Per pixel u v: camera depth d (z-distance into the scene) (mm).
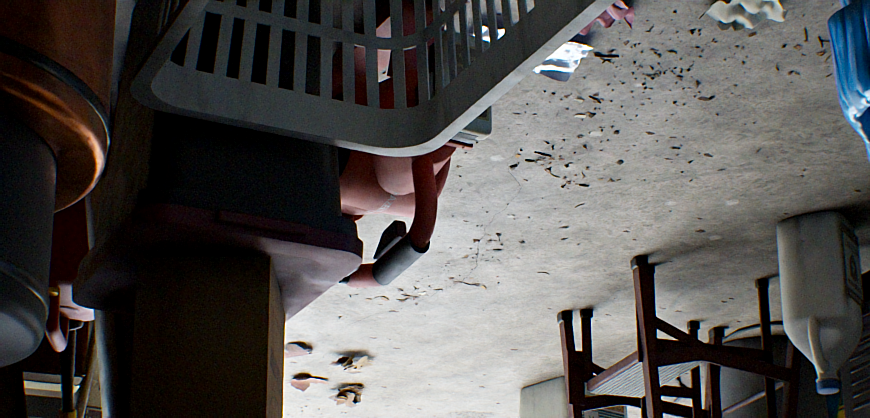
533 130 2708
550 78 2525
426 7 2271
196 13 1716
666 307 3607
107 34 1433
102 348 2299
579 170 2870
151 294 2005
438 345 3870
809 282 3032
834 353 3027
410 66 2253
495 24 1895
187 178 1963
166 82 1926
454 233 3162
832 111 2645
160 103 1924
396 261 2201
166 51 1796
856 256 3097
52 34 1333
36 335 1378
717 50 2439
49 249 1398
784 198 3001
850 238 3080
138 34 2210
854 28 1666
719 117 2665
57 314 2698
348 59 2055
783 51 2444
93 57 1392
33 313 1346
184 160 1970
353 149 2058
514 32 1852
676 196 2989
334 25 2357
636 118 2666
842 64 1690
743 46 2428
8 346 1398
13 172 1331
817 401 3801
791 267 3060
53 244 2685
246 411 1962
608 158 2821
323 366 4034
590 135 2729
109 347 2274
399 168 2209
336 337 3804
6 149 1327
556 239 3197
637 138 2742
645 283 3279
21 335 1368
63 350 2869
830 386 3010
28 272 1333
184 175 1963
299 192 2030
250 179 2003
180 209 1924
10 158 1330
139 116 2101
